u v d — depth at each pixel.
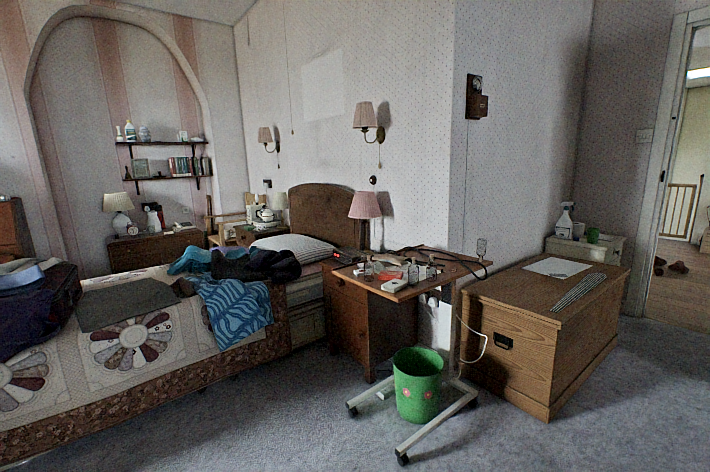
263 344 1.866
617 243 2.238
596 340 1.809
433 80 1.614
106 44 3.063
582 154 2.521
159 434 1.516
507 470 1.285
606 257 2.173
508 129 1.899
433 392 1.478
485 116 1.645
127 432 1.534
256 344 1.844
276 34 2.753
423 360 1.668
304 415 1.599
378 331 1.753
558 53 2.125
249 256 2.303
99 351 1.397
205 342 1.675
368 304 1.674
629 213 2.354
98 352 1.395
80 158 3.078
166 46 3.339
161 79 3.367
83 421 1.390
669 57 2.059
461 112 1.609
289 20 2.558
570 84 2.305
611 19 2.259
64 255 2.973
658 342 2.099
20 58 2.549
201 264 2.123
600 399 1.635
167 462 1.372
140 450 1.434
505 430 1.471
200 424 1.566
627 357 1.958
